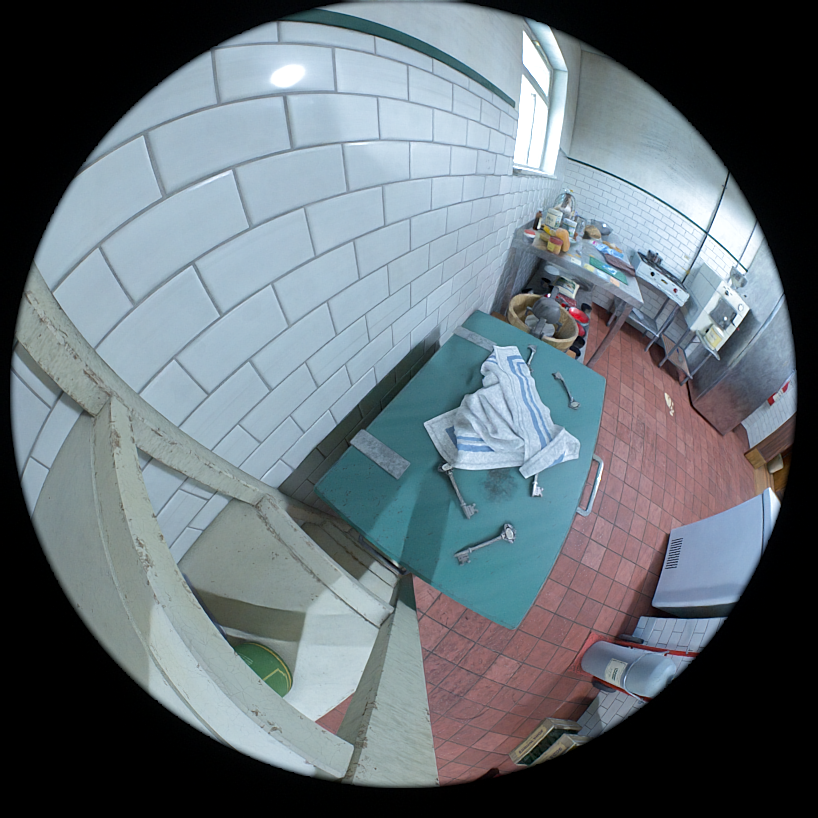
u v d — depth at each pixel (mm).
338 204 268
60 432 76
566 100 602
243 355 280
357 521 384
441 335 856
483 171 482
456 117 288
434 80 191
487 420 467
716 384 1031
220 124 91
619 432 1325
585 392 527
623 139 785
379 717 54
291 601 270
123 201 68
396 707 68
